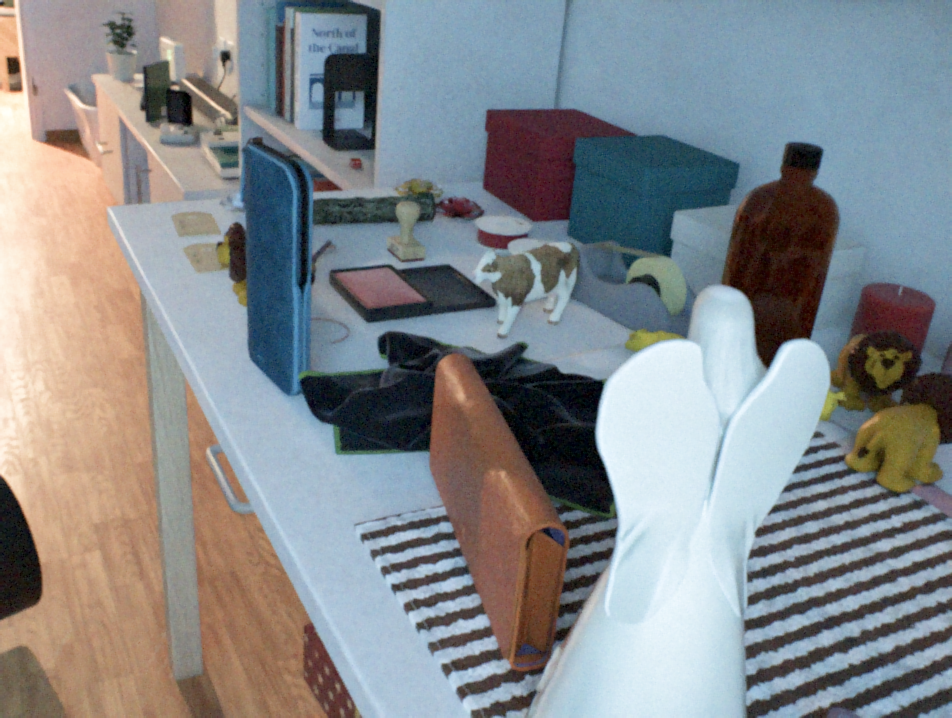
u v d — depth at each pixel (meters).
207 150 2.462
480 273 0.883
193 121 2.901
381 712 0.475
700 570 0.357
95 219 3.401
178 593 1.383
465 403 0.574
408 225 1.071
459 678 0.495
